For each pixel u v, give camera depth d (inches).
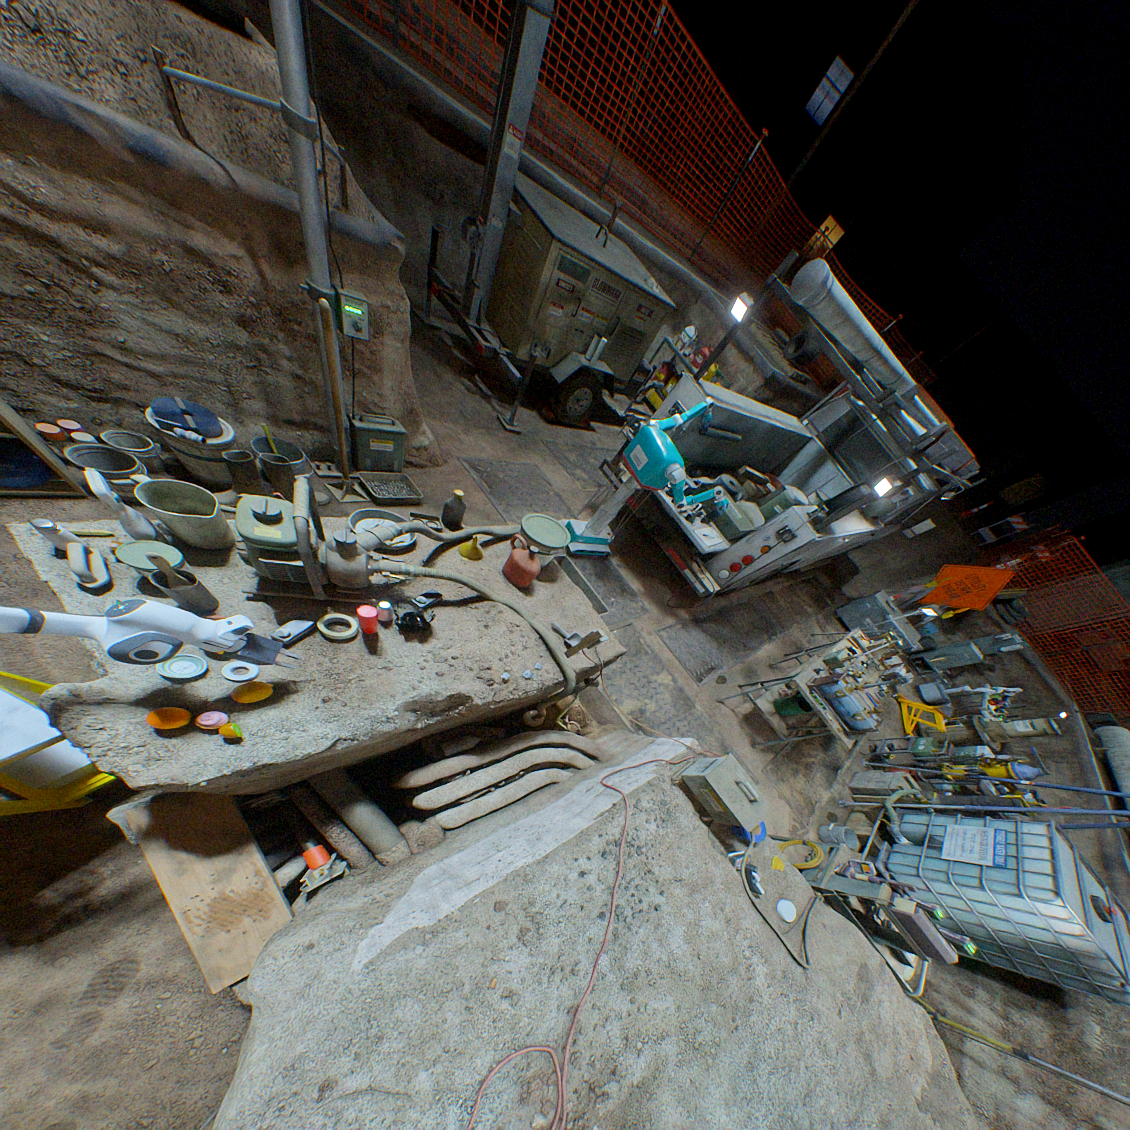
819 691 112.12
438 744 65.26
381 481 100.68
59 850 50.27
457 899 41.48
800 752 150.19
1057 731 182.12
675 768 69.94
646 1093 40.96
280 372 74.50
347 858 54.38
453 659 51.95
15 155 43.61
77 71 41.80
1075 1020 103.04
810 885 79.53
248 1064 30.24
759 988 53.36
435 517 60.49
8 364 57.68
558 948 42.02
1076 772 190.84
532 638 58.82
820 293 78.10
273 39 88.98
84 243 50.95
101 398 65.99
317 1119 28.98
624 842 51.77
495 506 120.07
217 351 67.57
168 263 55.57
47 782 44.74
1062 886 88.40
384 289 70.35
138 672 35.73
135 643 27.22
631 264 128.56
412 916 39.90
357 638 47.31
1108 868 138.89
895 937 73.82
